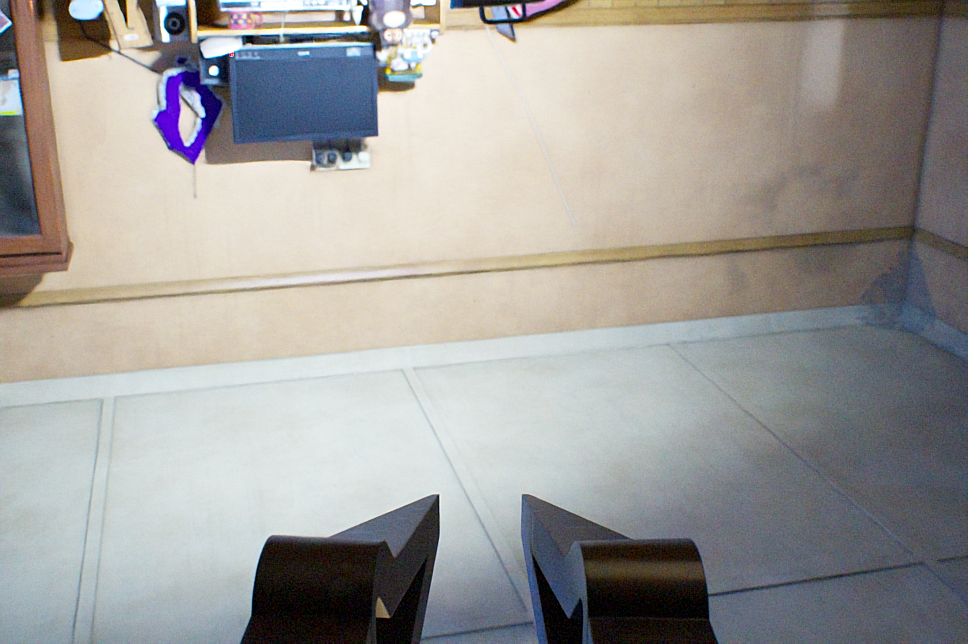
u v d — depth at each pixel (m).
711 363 4.821
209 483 3.828
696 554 0.184
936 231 5.076
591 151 4.730
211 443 4.115
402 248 4.668
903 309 5.328
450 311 4.810
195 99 4.242
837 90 4.911
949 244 4.982
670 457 3.996
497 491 3.767
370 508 3.663
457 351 4.854
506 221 4.739
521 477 3.859
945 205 5.000
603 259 4.879
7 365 4.433
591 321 4.987
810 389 4.556
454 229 4.696
